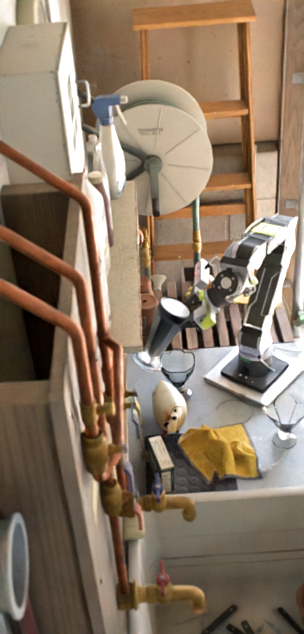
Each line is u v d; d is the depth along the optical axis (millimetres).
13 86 1228
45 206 1238
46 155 1301
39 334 1397
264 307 2033
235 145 3094
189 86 2955
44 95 1238
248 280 1852
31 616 1032
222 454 1904
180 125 2394
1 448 867
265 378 2108
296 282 3372
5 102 1244
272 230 1940
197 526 1802
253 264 1811
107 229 1803
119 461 1399
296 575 1906
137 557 1641
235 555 1862
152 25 2646
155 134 2410
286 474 1873
